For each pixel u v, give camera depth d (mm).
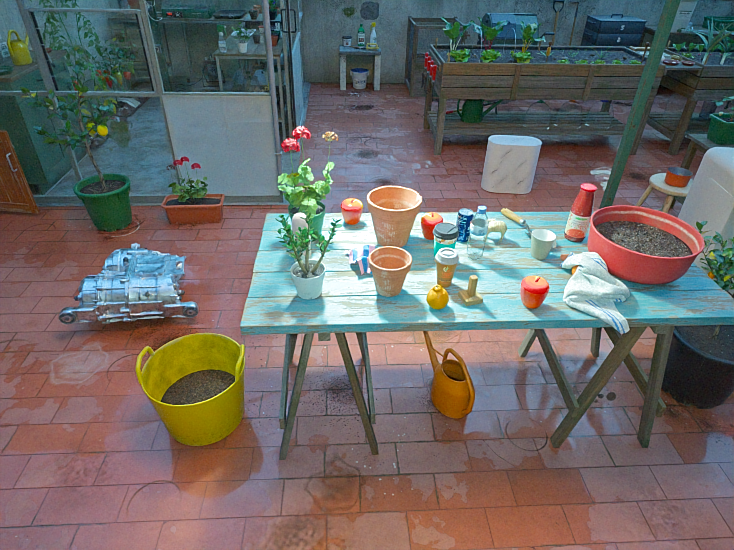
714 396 2164
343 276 1715
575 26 6305
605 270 1648
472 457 2014
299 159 4445
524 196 3942
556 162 4517
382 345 2531
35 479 1894
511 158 3803
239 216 3580
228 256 3159
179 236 3340
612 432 2129
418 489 1896
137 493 1858
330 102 5828
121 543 1710
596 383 1857
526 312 1579
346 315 1548
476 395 2278
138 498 1842
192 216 3437
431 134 5034
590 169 4406
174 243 3269
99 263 3064
